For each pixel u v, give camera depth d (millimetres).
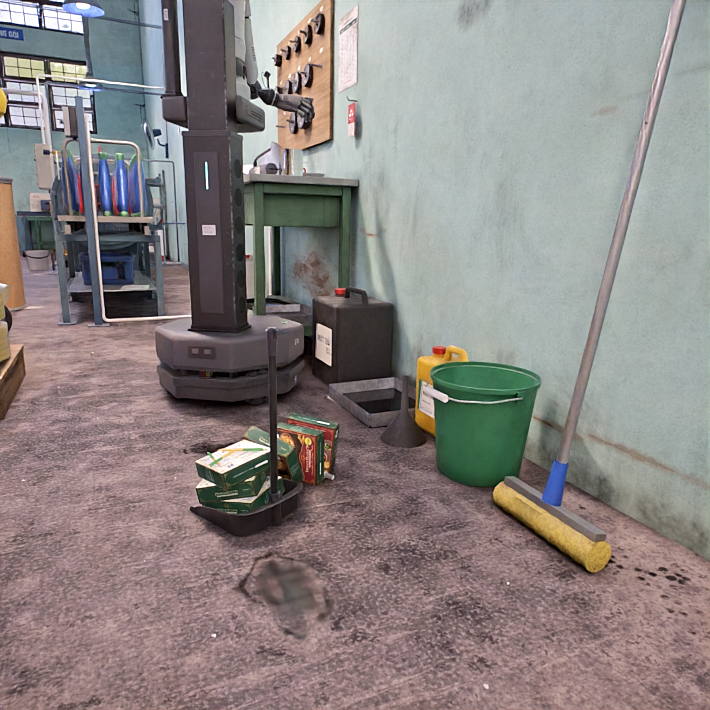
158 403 1938
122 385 2144
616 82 1175
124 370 2362
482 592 962
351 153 2429
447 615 903
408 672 786
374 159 2231
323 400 2006
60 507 1221
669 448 1126
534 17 1375
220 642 835
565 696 750
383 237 2211
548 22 1335
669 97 1069
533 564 1045
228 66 1753
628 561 1060
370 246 2325
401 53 1975
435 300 1893
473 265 1682
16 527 1138
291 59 2998
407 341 2095
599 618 902
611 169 1203
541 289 1425
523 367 1511
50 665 786
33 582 966
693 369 1066
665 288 1107
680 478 1109
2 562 1021
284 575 997
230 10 1743
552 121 1347
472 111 1629
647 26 1100
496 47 1512
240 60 1905
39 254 7024
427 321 1951
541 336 1438
